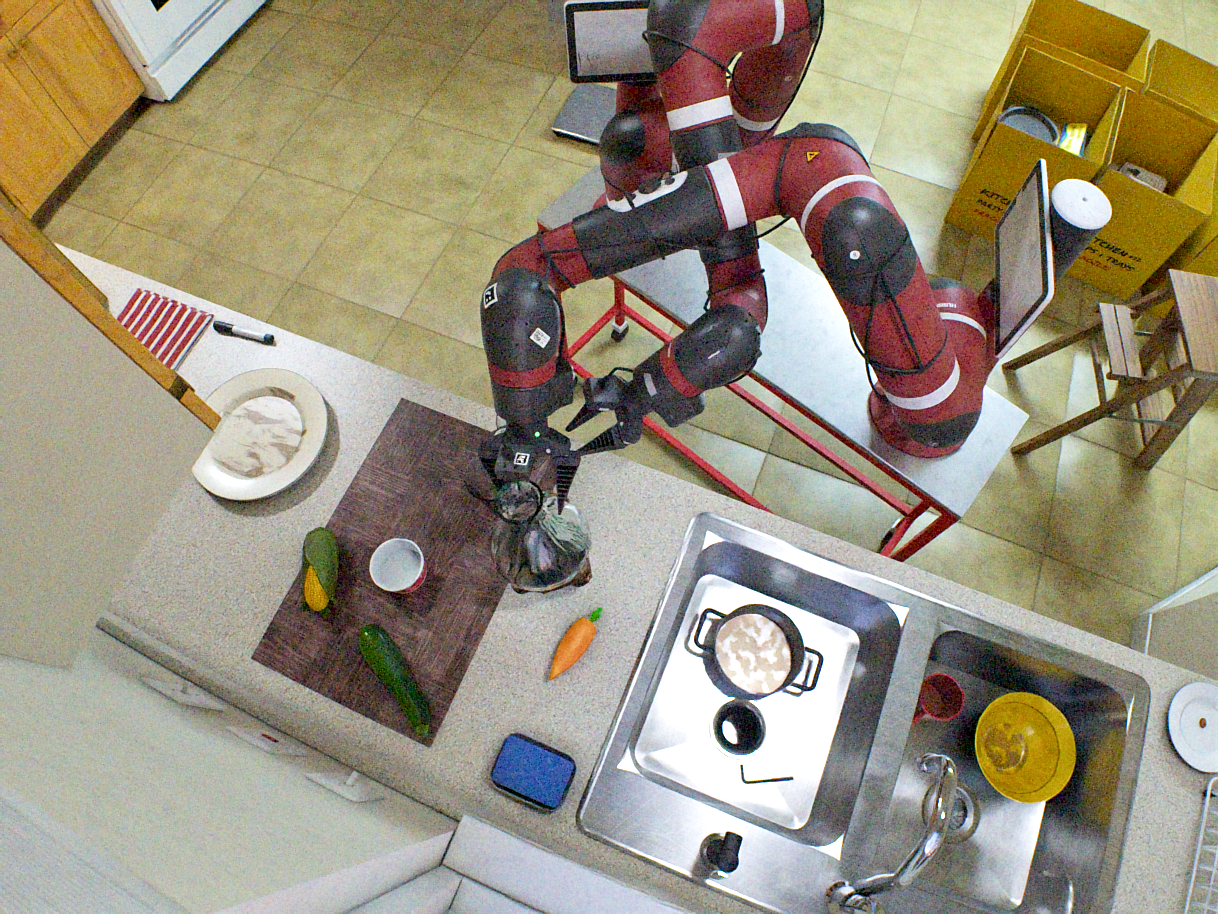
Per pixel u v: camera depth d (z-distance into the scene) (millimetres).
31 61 2381
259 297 2574
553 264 919
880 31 3148
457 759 1104
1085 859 1061
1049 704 1223
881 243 773
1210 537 2168
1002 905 1163
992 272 2589
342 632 1184
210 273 2624
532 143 2862
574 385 2397
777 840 1049
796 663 1310
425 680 1152
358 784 884
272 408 1343
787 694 1324
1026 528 2193
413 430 1333
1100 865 1020
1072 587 2114
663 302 1552
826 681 1332
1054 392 2386
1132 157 2517
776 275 1578
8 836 197
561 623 1188
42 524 632
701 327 936
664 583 1214
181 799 512
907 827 1227
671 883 1031
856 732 1195
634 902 872
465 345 2480
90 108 2709
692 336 940
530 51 3094
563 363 922
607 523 1258
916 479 1381
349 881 565
